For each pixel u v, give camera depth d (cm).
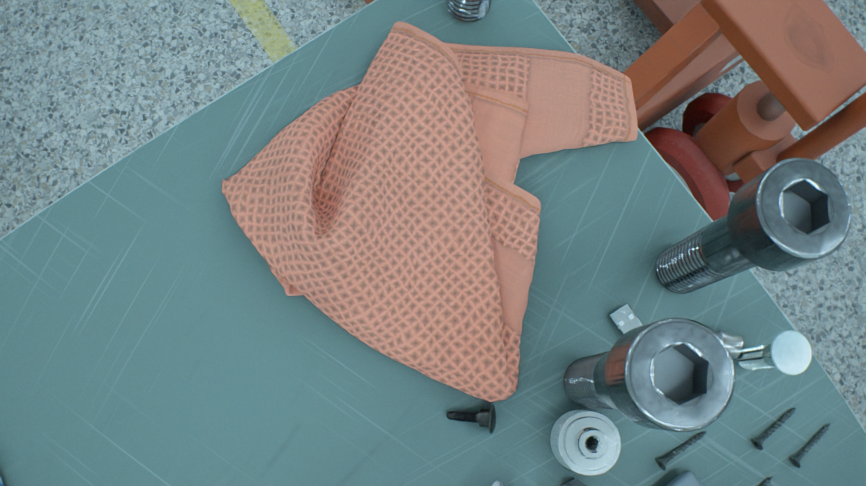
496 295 37.2
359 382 38.5
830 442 37.7
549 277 39.7
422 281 37.5
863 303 114.6
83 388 38.4
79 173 119.5
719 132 95.7
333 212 37.5
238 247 40.1
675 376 26.4
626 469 37.5
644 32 125.2
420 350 37.0
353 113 39.0
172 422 38.0
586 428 35.5
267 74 42.4
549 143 40.0
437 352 36.9
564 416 37.1
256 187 38.5
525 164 41.2
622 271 39.8
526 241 38.3
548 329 39.1
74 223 40.4
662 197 40.7
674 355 26.5
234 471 37.4
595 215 40.5
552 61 41.4
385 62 39.6
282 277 38.9
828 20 77.0
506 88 40.3
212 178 41.0
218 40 124.9
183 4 126.4
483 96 39.6
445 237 37.8
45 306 39.3
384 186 36.9
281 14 125.9
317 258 35.5
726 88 122.9
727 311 39.3
